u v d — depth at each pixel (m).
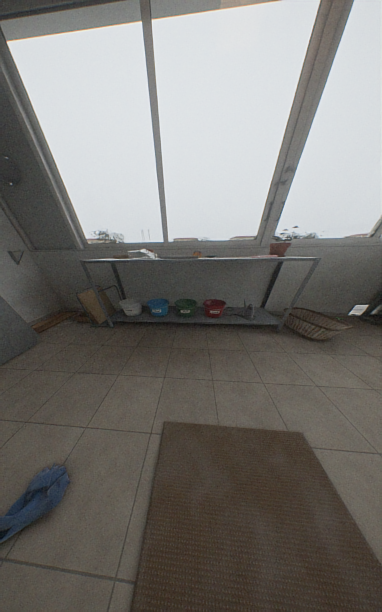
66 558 0.346
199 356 1.012
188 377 0.843
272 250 1.054
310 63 0.718
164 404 0.695
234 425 0.607
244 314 1.353
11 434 0.587
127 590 0.312
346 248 1.190
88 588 0.315
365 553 0.342
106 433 0.586
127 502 0.423
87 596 0.307
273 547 0.353
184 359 0.986
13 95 0.842
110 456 0.519
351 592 0.304
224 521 0.388
